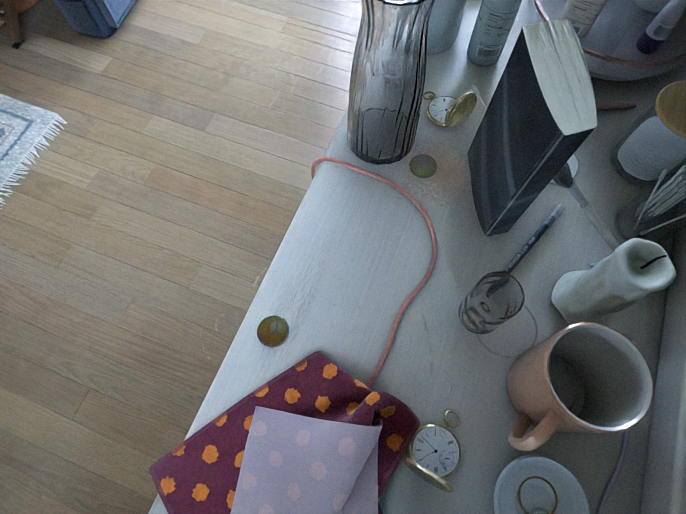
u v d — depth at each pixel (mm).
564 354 422
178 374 1169
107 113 1492
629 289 353
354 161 521
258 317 450
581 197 414
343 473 369
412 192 506
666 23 520
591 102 334
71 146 1442
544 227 478
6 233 1323
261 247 1308
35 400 1143
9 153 1424
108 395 1149
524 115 368
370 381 421
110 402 1142
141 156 1428
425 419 414
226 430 407
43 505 1053
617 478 395
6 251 1301
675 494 352
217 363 1180
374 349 438
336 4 1691
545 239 484
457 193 505
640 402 335
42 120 1474
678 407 381
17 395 1148
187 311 1234
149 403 1142
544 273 469
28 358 1184
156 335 1208
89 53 1594
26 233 1323
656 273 353
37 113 1485
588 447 405
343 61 1583
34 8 1679
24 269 1280
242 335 443
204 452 400
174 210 1354
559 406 328
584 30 548
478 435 409
